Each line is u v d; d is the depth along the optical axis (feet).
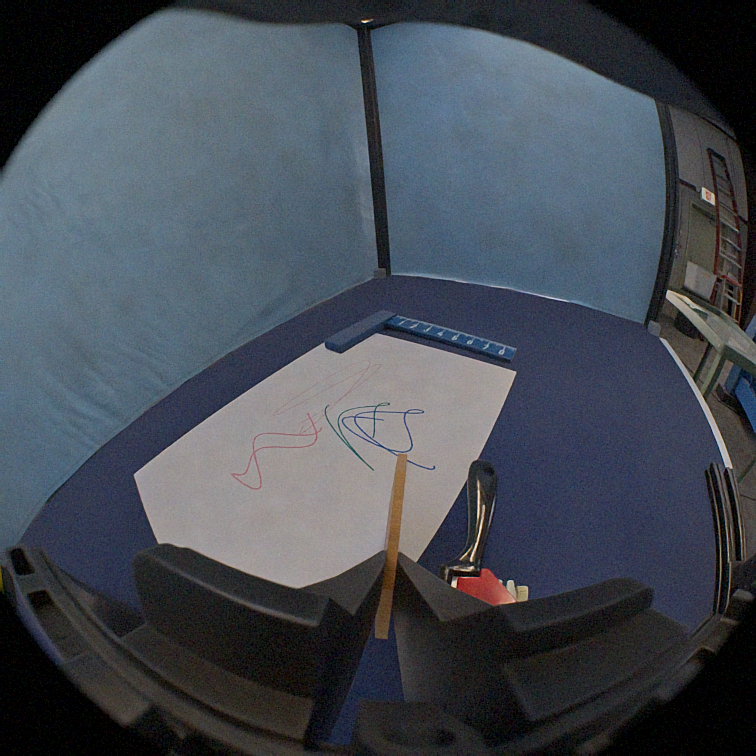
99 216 0.546
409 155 1.814
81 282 0.585
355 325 1.449
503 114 1.205
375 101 1.515
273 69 0.787
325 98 1.248
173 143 0.670
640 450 0.628
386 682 0.280
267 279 1.535
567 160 1.192
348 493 0.680
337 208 1.870
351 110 1.483
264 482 0.714
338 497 0.670
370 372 1.154
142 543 0.487
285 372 1.210
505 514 0.579
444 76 1.153
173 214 0.883
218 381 1.199
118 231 0.666
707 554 0.212
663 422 0.692
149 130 0.509
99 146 0.332
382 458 0.773
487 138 1.402
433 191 1.928
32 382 0.426
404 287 2.196
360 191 1.988
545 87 0.843
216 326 1.337
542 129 1.128
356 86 1.380
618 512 0.488
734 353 0.776
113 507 0.563
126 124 0.376
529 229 1.703
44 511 0.400
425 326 1.420
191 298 1.147
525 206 1.615
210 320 1.292
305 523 0.606
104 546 0.427
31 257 0.282
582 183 1.239
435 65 1.091
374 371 1.158
